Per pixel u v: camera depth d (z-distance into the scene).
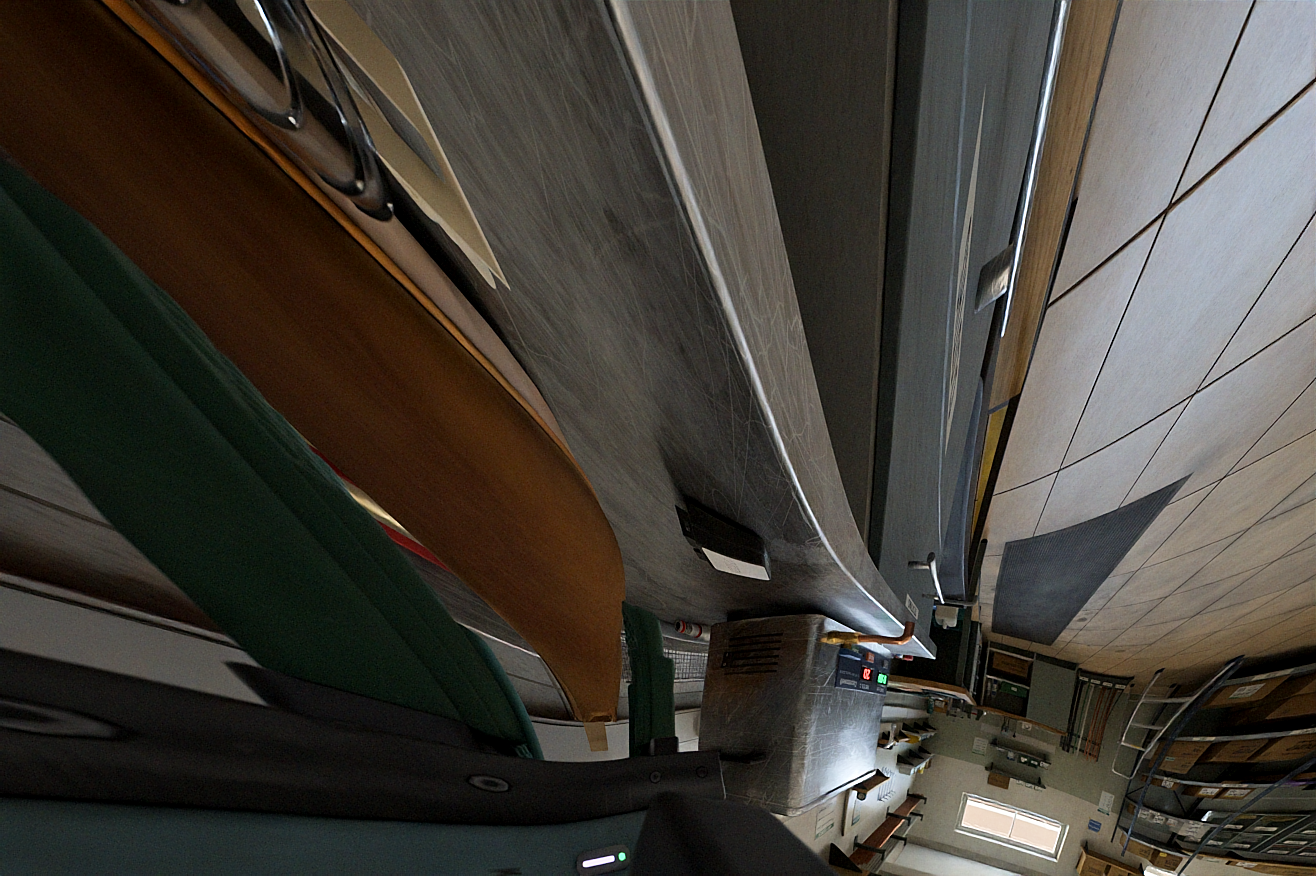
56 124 0.152
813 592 0.274
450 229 0.143
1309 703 2.524
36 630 0.330
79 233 0.077
